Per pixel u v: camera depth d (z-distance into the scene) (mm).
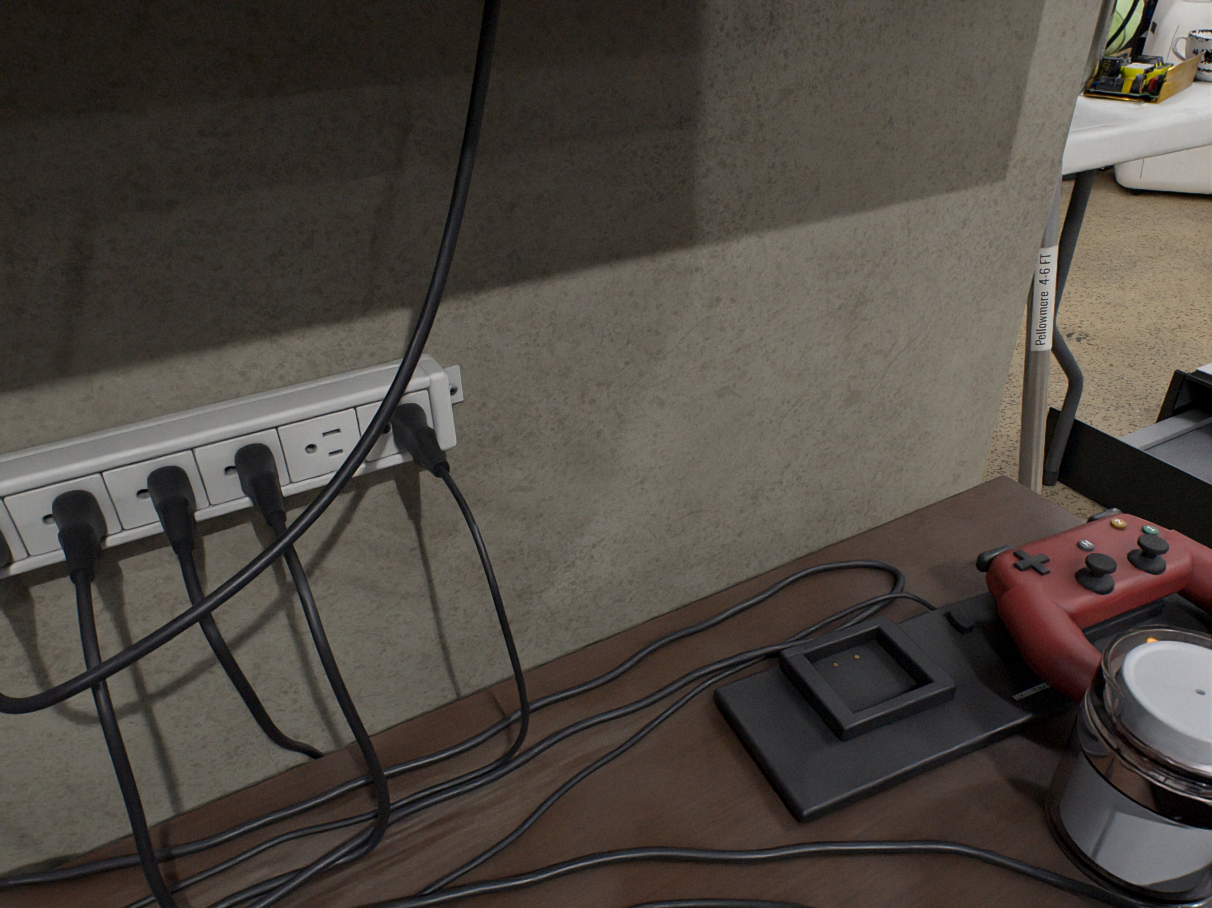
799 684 505
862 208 611
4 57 344
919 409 753
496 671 643
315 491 501
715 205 547
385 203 445
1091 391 1979
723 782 470
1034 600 510
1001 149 653
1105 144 980
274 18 383
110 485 409
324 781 477
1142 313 2349
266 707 554
